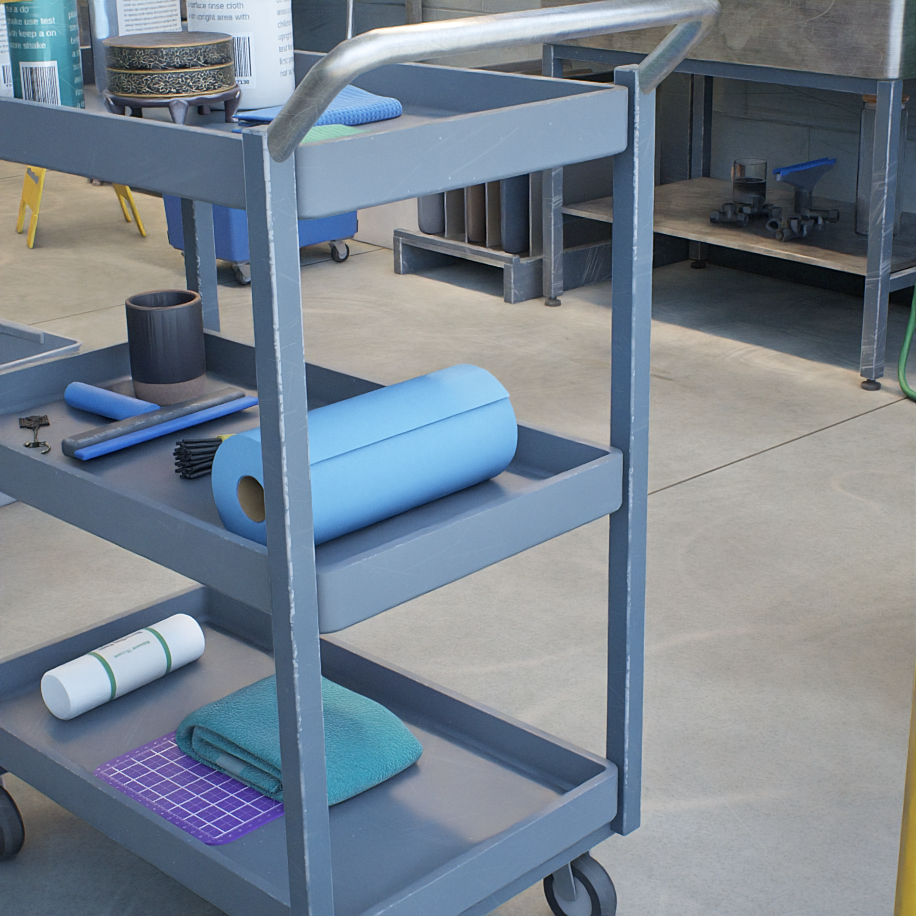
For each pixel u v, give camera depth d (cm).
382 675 196.1
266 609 142.1
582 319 407.6
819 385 356.4
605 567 270.8
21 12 153.1
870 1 328.0
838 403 345.1
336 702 185.9
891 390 352.4
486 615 255.1
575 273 433.5
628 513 164.1
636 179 153.0
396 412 155.0
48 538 286.3
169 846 164.3
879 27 328.1
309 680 137.7
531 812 174.0
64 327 409.9
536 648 244.5
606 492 160.3
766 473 308.7
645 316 158.5
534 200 421.3
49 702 194.7
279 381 128.1
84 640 205.7
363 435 151.2
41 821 203.7
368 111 161.1
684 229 385.8
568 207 410.5
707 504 295.1
